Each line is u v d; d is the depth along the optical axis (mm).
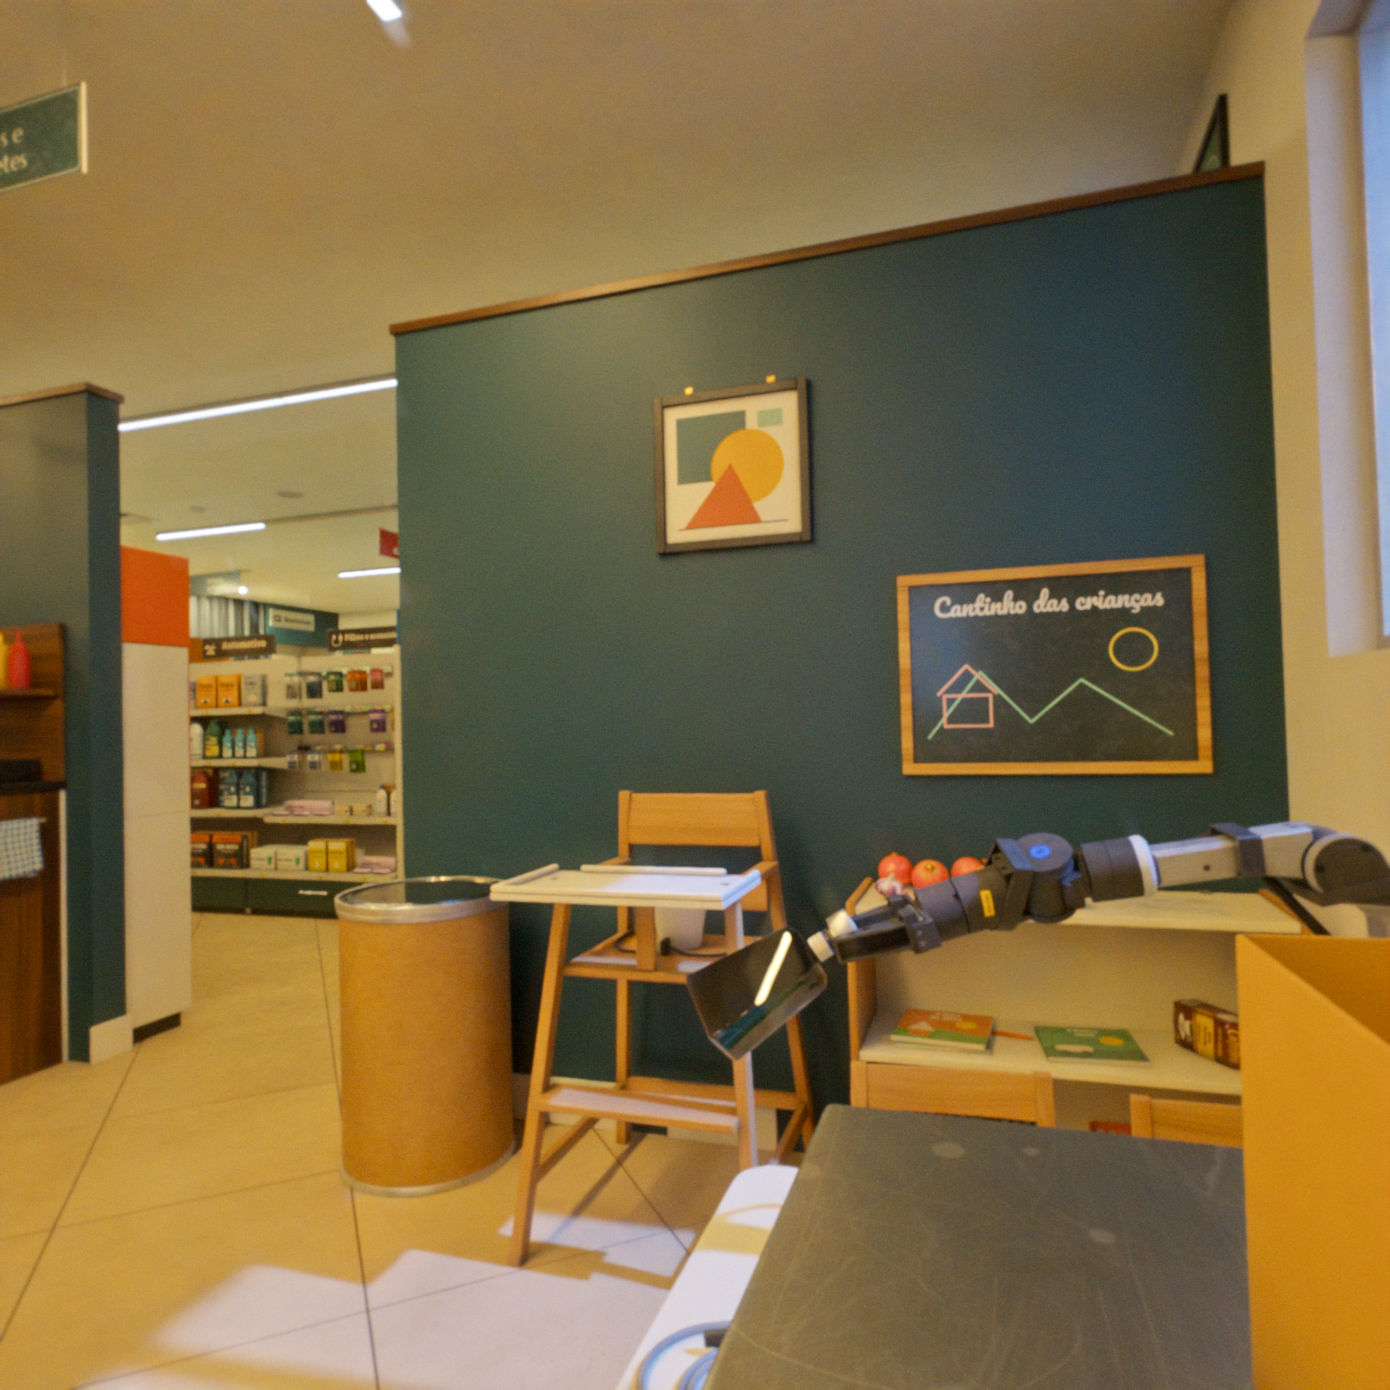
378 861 5153
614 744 2428
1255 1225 219
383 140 2626
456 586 2586
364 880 5071
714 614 2346
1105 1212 305
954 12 2200
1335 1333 173
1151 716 2017
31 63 2291
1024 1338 244
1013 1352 239
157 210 2948
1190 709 1993
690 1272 936
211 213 2973
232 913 5407
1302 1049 186
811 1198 318
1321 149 1697
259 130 2568
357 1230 1962
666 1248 1862
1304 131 1719
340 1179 2182
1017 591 2108
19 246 3144
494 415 2555
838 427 2253
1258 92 1995
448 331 2605
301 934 4805
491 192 2896
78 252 3192
